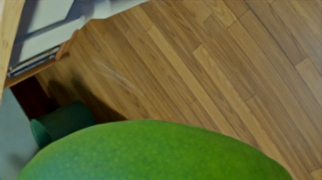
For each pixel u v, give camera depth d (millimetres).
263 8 868
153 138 53
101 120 1688
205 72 1108
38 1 334
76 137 56
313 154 950
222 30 992
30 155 1811
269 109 999
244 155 55
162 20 1132
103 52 1430
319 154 934
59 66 1746
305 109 910
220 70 1063
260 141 1075
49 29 403
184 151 51
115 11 505
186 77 1175
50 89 1942
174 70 1199
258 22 898
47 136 1745
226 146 56
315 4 760
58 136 1551
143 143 52
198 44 1077
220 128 1172
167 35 1148
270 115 1005
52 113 1628
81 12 448
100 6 478
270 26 878
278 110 977
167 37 1152
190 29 1071
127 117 1521
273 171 55
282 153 1032
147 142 52
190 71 1151
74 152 52
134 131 55
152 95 1338
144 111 1418
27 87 1964
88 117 1696
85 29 1447
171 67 1202
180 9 1061
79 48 1542
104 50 1419
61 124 1585
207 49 1061
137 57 1299
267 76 955
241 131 1113
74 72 1665
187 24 1070
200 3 1000
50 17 387
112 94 1521
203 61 1094
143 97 1381
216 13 978
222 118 1146
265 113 1015
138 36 1245
